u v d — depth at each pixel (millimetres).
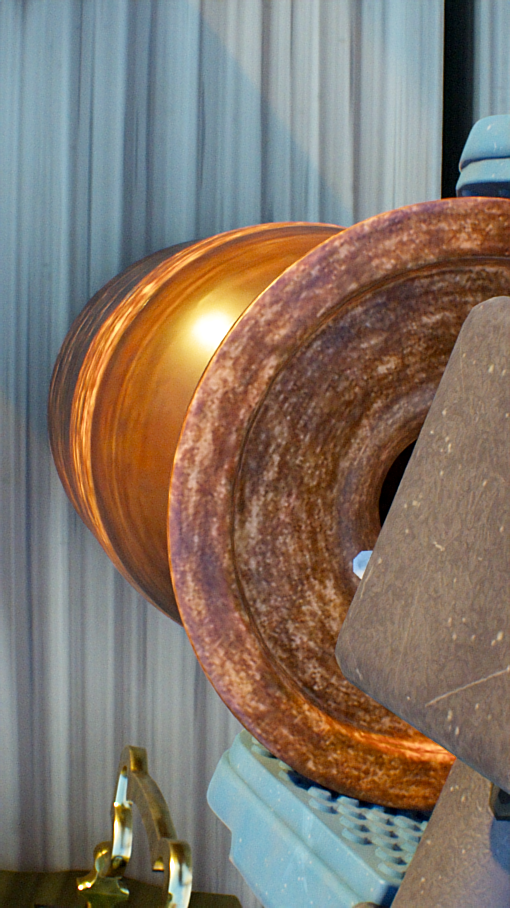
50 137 276
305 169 291
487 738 74
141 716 297
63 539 288
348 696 149
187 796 303
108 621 293
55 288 281
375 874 125
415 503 90
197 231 287
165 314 202
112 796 298
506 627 76
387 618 88
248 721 143
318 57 288
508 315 88
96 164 279
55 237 279
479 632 78
